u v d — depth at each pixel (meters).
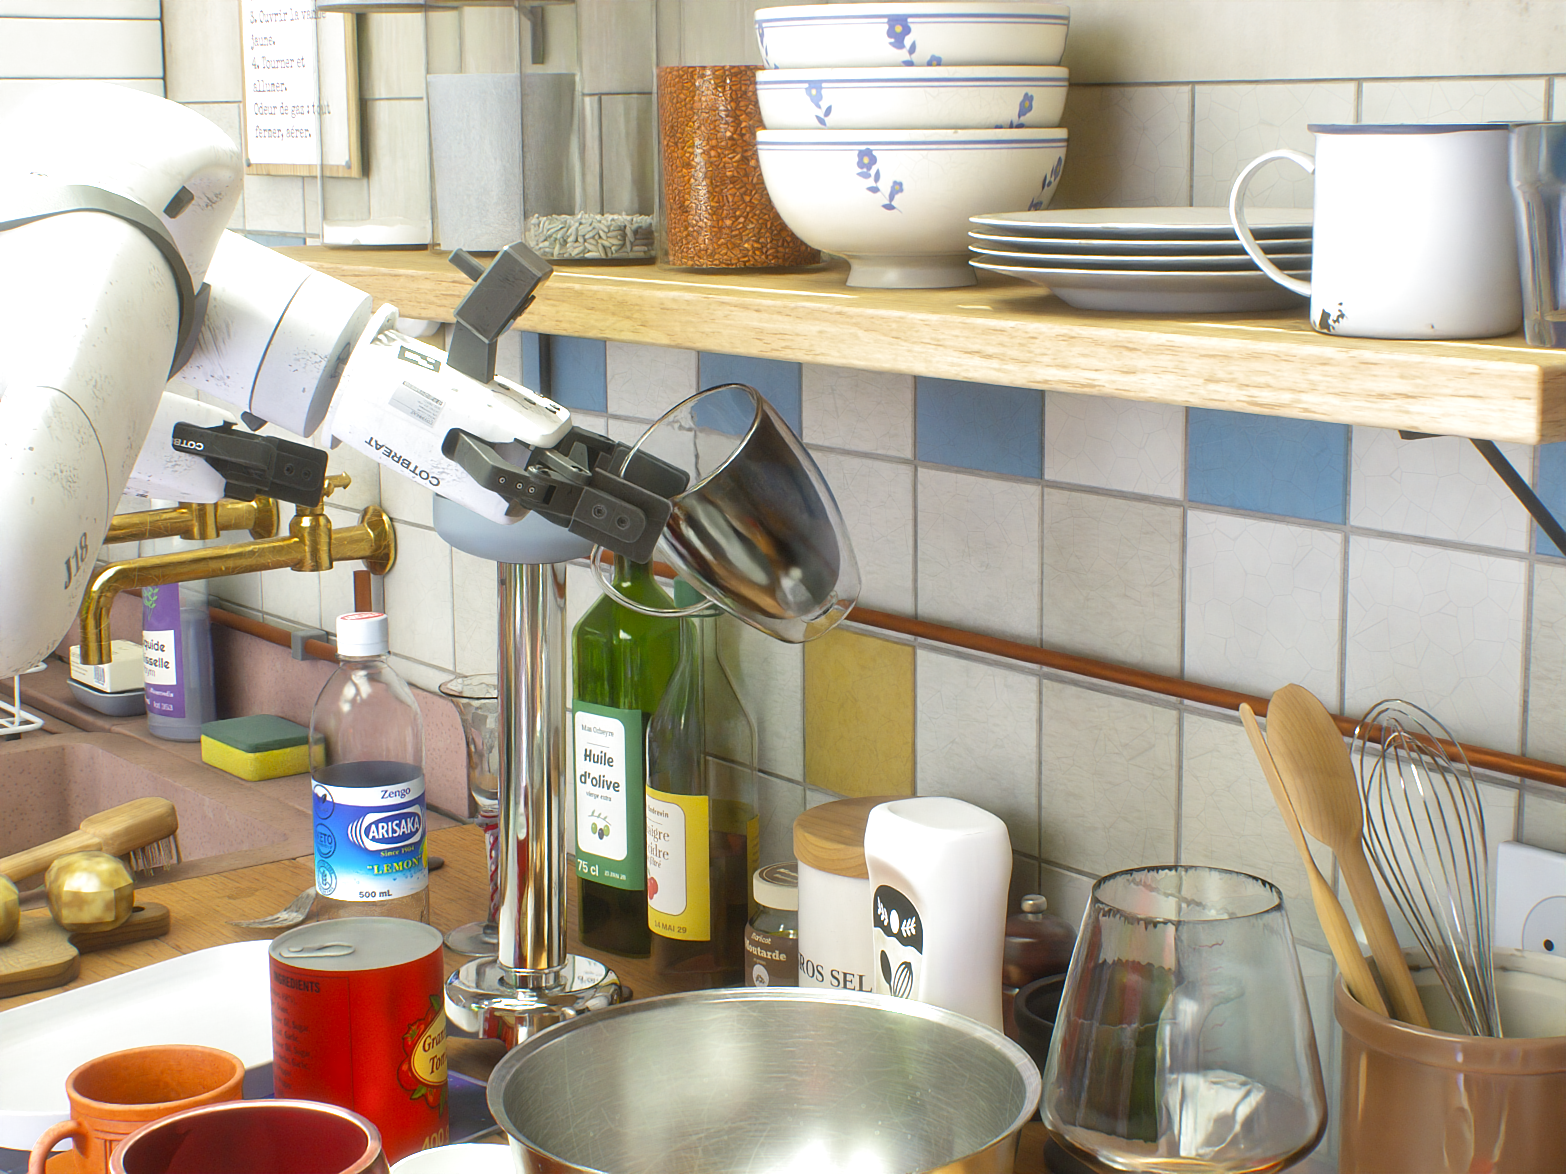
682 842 1.571
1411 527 1.243
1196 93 1.320
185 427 1.334
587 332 1.351
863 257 1.294
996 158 1.248
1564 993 1.134
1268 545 1.317
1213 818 1.369
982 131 1.241
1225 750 1.357
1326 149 0.994
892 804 1.281
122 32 2.240
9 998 1.594
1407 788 1.263
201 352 1.223
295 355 1.218
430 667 2.023
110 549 2.491
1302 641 1.306
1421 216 0.971
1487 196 0.972
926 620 1.538
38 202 0.885
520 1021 1.426
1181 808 1.390
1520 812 1.214
